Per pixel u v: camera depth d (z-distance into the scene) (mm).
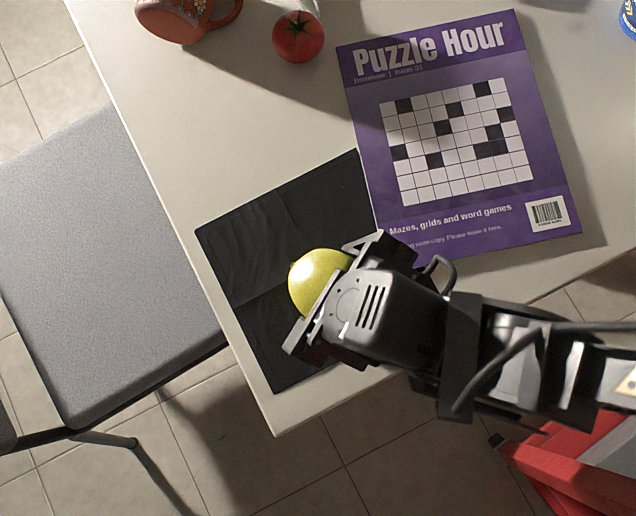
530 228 649
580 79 687
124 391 912
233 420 1360
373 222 667
